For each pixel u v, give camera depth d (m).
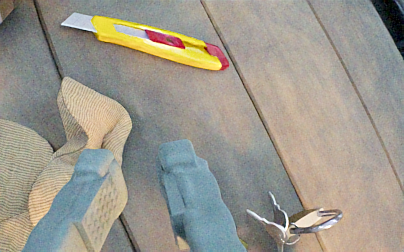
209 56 0.365
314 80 0.446
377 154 0.460
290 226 0.324
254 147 0.371
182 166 0.134
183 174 0.133
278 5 0.463
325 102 0.443
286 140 0.393
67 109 0.257
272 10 0.454
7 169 0.252
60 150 0.274
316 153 0.408
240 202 0.343
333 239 0.381
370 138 0.463
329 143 0.423
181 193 0.123
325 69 0.464
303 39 0.463
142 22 0.359
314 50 0.466
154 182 0.312
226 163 0.350
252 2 0.442
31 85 0.289
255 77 0.402
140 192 0.303
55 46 0.309
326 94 0.448
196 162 0.139
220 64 0.369
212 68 0.371
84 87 0.281
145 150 0.318
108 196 0.137
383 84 0.519
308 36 0.470
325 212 0.331
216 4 0.413
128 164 0.307
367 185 0.432
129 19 0.353
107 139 0.291
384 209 0.434
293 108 0.414
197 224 0.110
